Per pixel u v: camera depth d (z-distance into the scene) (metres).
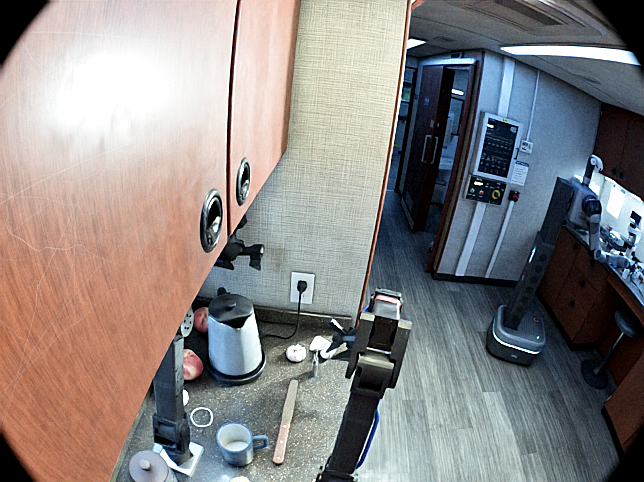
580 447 1.403
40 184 0.093
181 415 0.603
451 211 2.810
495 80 2.168
